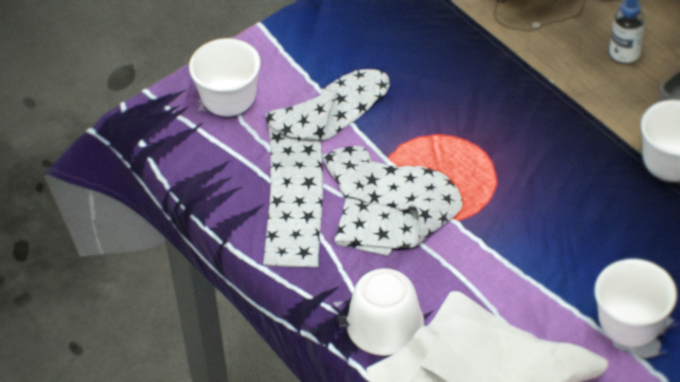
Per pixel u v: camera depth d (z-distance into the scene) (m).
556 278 1.755
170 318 2.723
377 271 1.691
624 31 1.898
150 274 2.779
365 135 1.885
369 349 1.701
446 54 1.958
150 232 2.082
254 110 1.914
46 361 2.680
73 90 3.041
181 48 3.097
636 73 1.931
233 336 2.697
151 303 2.743
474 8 2.004
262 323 1.793
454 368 1.654
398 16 1.999
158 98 1.926
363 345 1.703
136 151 1.885
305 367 1.752
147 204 1.902
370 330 1.684
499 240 1.788
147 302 2.744
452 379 1.643
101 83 3.049
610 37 1.967
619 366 1.684
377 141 1.879
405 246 1.779
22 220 2.859
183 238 1.864
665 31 1.970
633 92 1.913
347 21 1.997
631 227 1.793
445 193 1.818
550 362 1.652
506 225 1.799
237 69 1.921
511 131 1.882
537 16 1.992
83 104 3.019
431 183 1.832
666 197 1.816
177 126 1.903
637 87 1.917
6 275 2.788
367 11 2.006
